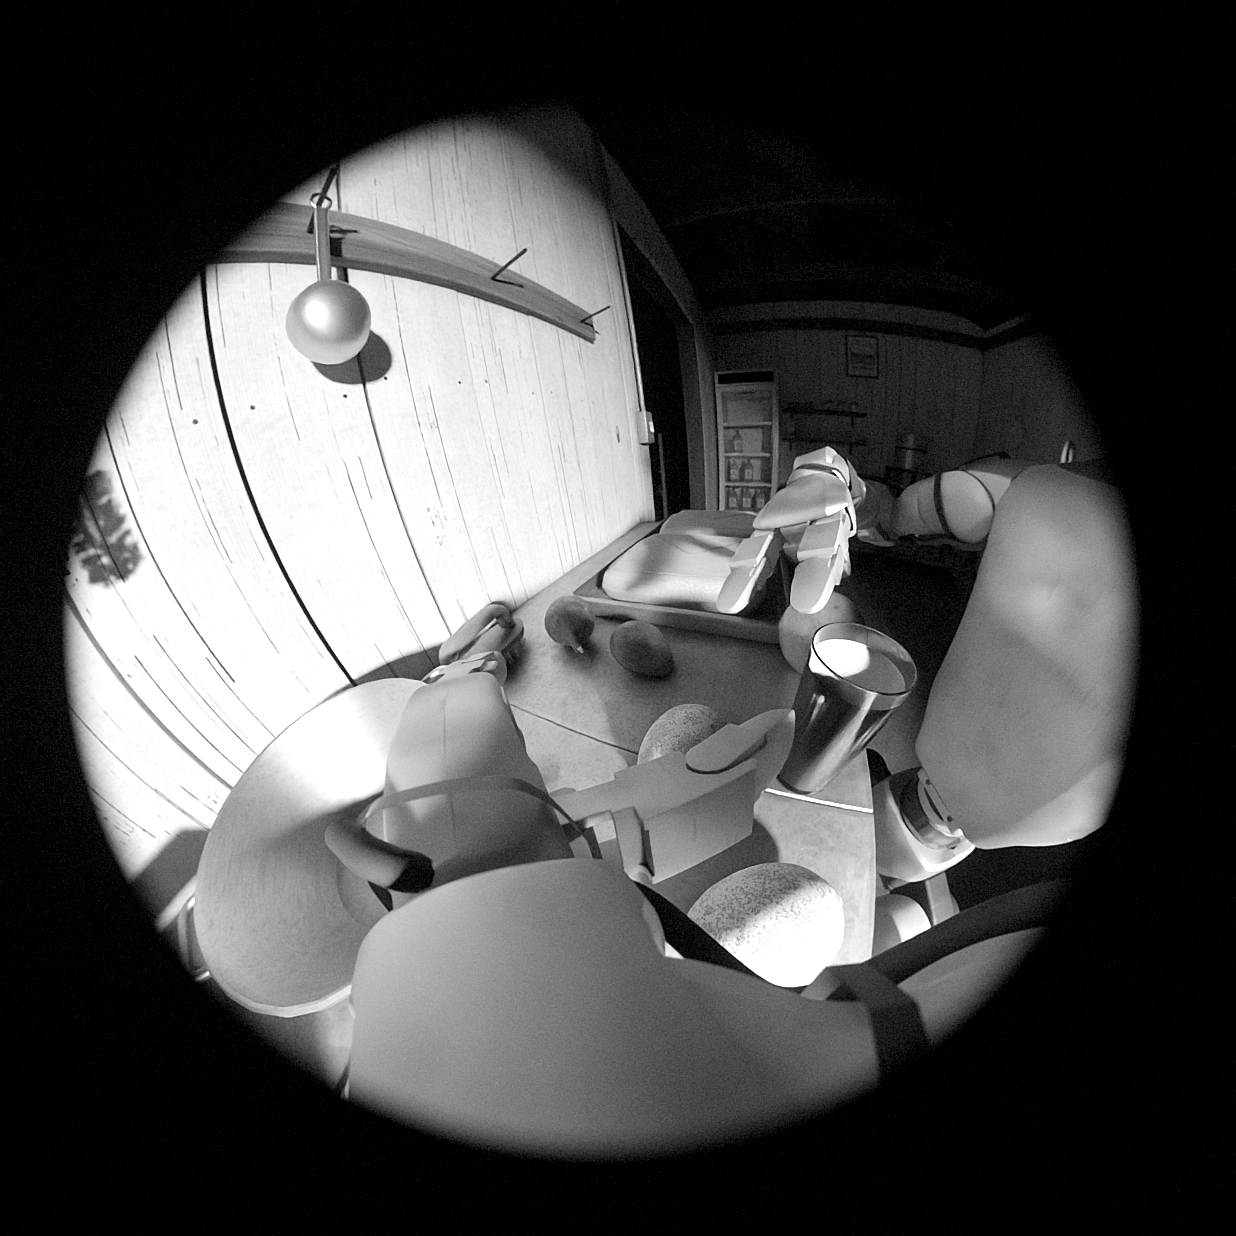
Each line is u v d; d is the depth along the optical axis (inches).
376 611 12.20
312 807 6.49
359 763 8.34
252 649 7.04
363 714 8.58
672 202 48.23
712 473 94.57
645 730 10.59
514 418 17.34
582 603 14.86
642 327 91.14
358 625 11.43
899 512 9.15
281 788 5.86
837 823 6.00
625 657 12.58
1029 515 2.65
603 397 26.18
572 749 10.28
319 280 3.62
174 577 3.98
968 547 5.49
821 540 5.81
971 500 4.71
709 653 13.86
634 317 81.61
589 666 14.39
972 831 3.85
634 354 28.93
